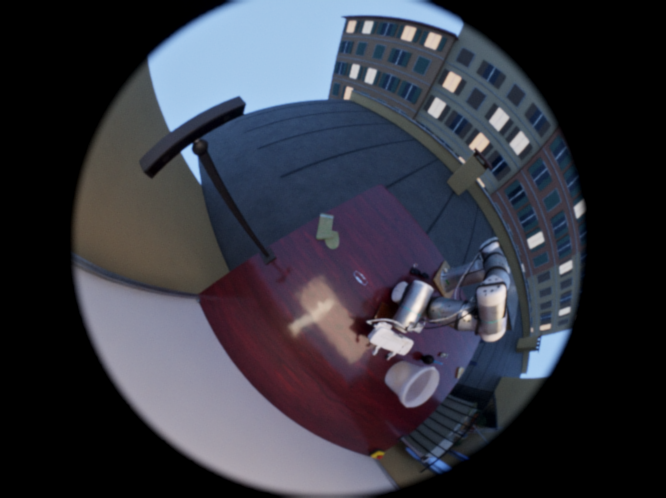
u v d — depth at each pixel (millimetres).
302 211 1787
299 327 539
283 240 674
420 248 788
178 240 630
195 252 813
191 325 339
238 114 139
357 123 3171
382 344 438
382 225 799
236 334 472
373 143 2791
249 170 1936
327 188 1995
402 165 2635
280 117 2801
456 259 1949
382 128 3353
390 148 2856
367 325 582
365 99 3915
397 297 556
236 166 1940
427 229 2048
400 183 2352
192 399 103
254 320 515
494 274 248
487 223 2791
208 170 166
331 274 650
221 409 151
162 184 556
